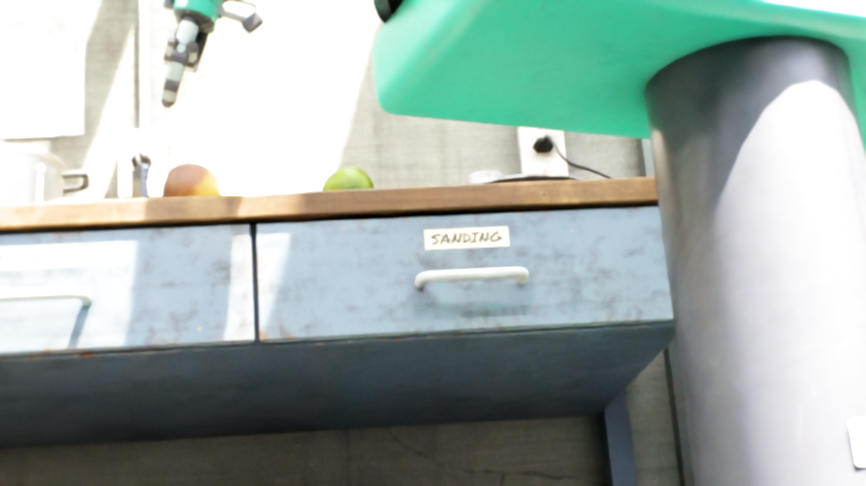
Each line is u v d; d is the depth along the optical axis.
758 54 1.065
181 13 1.659
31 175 1.936
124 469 2.097
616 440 2.102
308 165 2.271
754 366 1.003
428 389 1.867
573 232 1.621
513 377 1.831
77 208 1.579
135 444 2.109
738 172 1.044
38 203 1.578
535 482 2.133
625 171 2.307
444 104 1.153
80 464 2.094
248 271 1.579
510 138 2.311
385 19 1.173
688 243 1.066
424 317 1.576
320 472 2.116
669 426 2.176
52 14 2.324
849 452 0.970
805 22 1.057
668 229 1.096
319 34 2.347
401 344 1.606
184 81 2.303
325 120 2.298
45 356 1.550
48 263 1.565
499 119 1.193
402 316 1.575
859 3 1.074
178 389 1.756
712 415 1.023
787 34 1.069
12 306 1.547
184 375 1.682
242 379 1.726
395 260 1.595
